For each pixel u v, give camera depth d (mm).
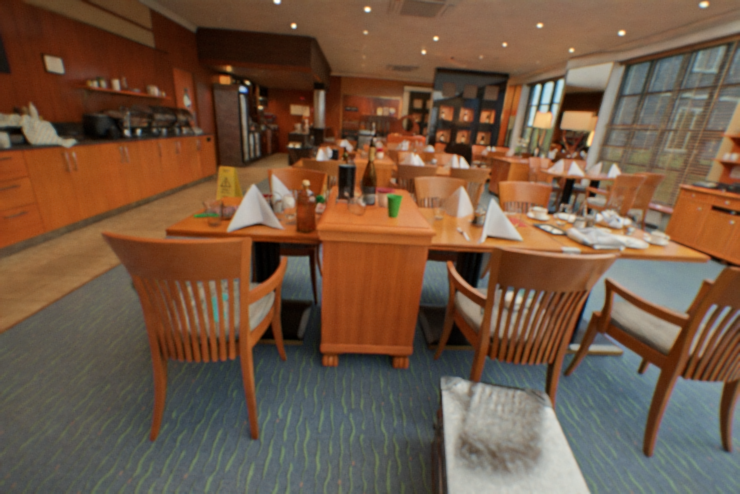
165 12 6103
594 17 4986
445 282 3020
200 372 1769
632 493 1314
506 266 1237
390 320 1734
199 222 1737
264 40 7397
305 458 1359
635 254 1746
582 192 6046
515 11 4973
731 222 3893
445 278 3101
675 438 1576
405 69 10406
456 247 1699
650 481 1366
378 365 1915
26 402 1520
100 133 4109
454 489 933
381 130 12993
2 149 2766
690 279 3493
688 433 1609
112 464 1283
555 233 1955
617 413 1697
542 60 8022
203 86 7788
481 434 1110
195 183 6303
